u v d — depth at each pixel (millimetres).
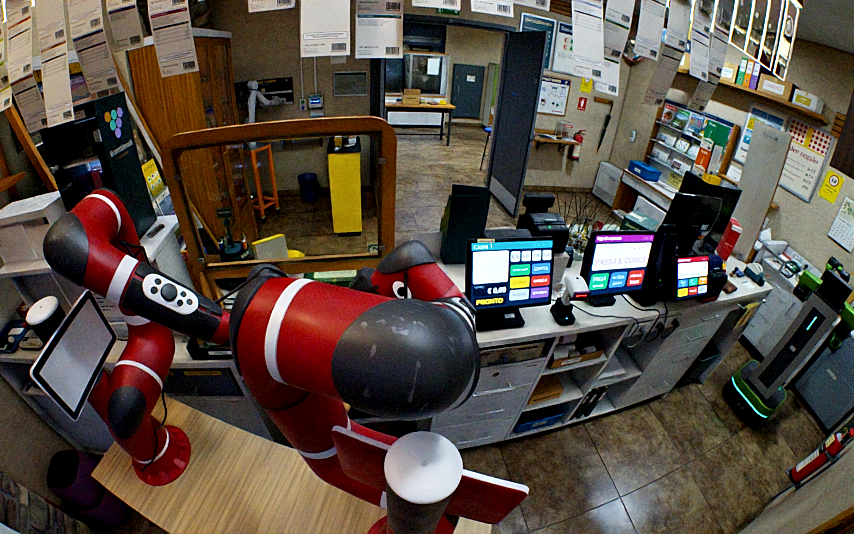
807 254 1994
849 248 1509
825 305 1206
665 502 1431
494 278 1085
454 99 8530
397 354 242
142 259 634
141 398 604
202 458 813
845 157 711
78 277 403
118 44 488
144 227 917
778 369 1551
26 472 880
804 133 1814
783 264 1972
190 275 1089
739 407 1821
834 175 1583
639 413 1972
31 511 634
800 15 1141
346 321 263
